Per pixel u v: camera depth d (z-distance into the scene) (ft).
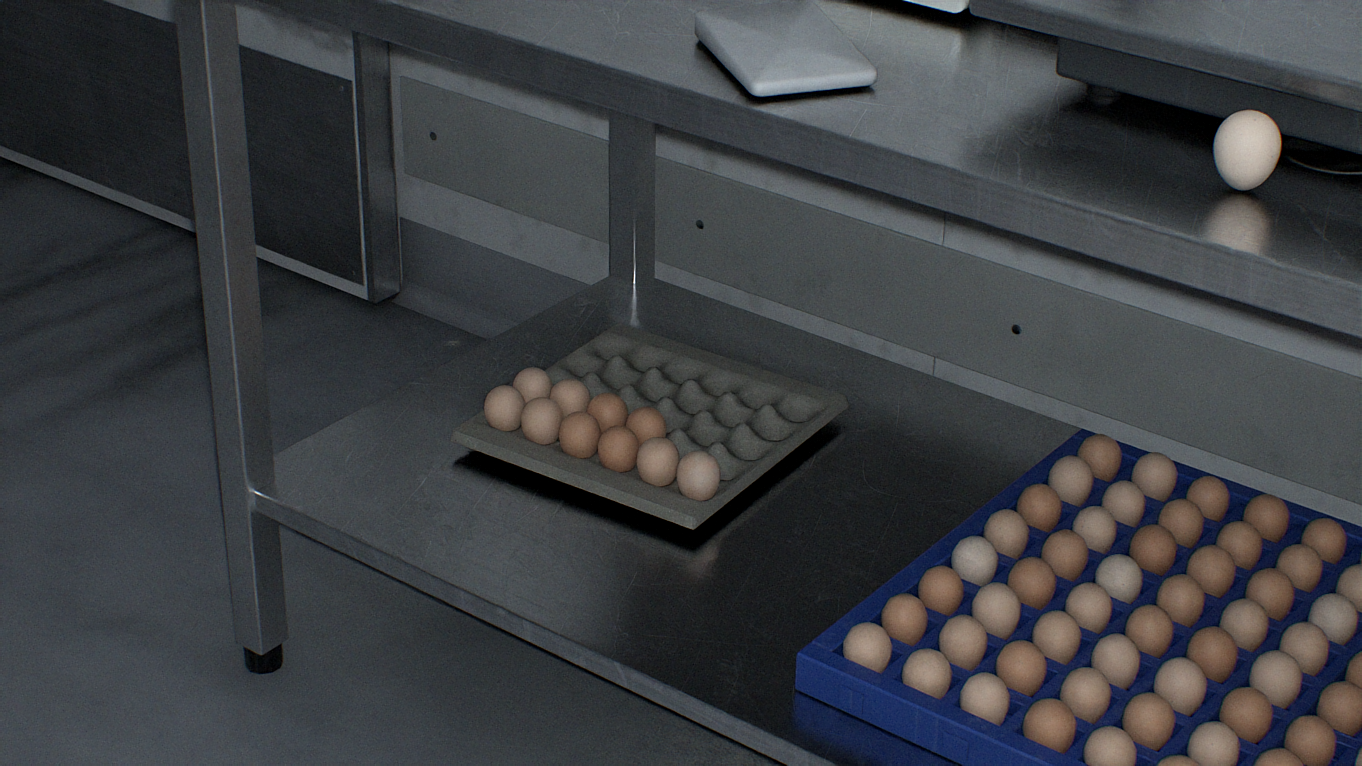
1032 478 7.358
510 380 8.170
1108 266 8.003
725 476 7.547
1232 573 6.840
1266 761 5.989
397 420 7.904
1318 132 5.156
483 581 7.025
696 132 5.565
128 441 9.218
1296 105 5.165
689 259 9.207
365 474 7.580
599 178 9.350
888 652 6.465
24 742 7.480
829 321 8.899
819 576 7.074
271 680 7.799
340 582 8.335
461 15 5.987
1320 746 6.096
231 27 6.773
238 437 7.360
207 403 9.504
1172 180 5.086
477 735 7.544
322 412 9.449
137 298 10.356
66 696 7.703
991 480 7.599
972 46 5.831
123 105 10.862
